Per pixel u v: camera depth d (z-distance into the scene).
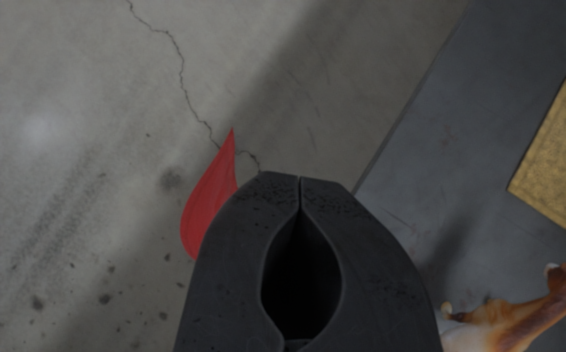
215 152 1.318
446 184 0.515
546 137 0.526
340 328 0.113
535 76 0.543
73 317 1.223
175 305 1.243
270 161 1.323
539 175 0.518
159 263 1.259
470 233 0.507
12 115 1.304
